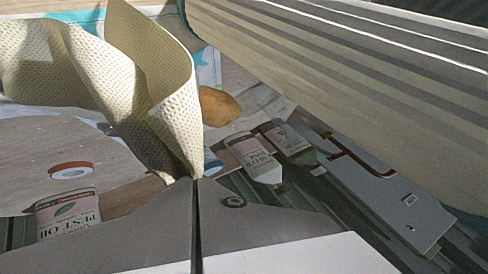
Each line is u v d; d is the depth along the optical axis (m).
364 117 0.063
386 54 0.055
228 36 0.105
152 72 0.102
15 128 0.174
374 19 0.061
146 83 0.104
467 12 0.699
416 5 0.803
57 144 0.218
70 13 0.117
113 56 0.090
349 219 0.553
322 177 0.618
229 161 0.507
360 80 0.060
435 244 0.465
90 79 0.085
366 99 0.060
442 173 0.052
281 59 0.082
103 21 0.129
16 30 0.102
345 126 0.073
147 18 0.094
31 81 0.120
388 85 0.054
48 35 0.106
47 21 0.097
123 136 0.085
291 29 0.075
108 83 0.085
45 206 0.312
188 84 0.064
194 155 0.076
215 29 0.114
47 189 0.300
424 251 0.439
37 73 0.119
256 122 0.466
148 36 0.097
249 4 0.091
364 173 0.576
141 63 0.106
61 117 0.186
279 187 0.390
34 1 0.106
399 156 0.061
